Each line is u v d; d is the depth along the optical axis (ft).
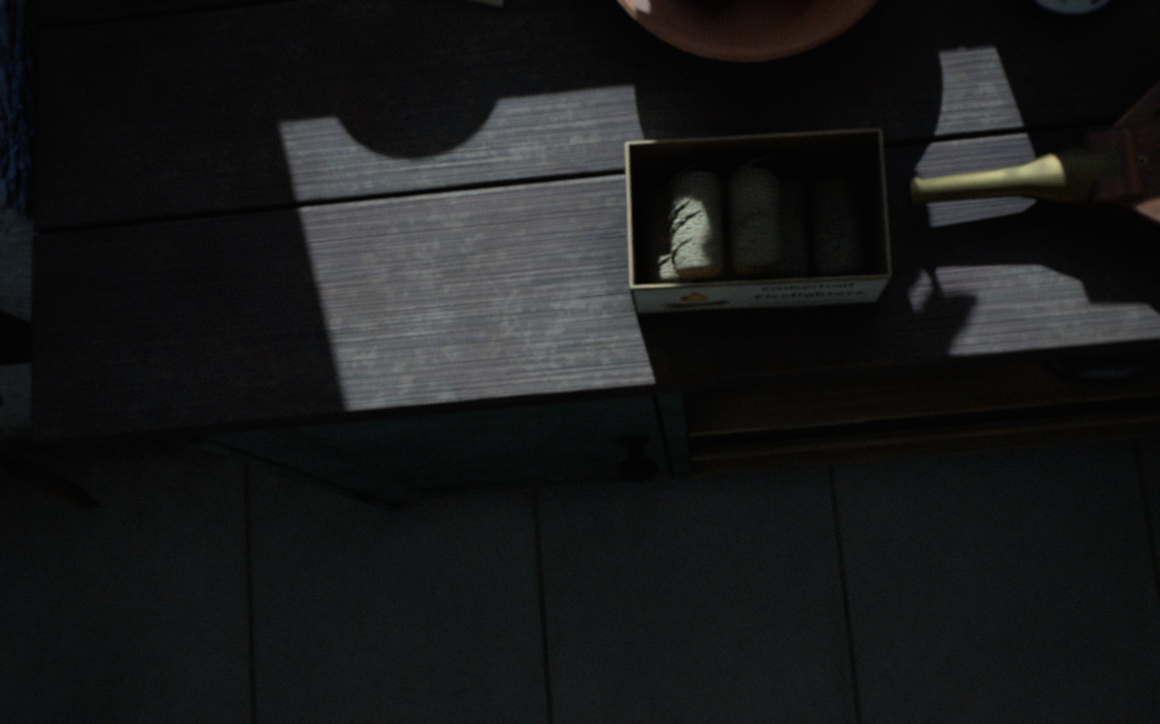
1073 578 4.727
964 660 4.709
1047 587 4.729
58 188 2.511
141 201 2.492
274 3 2.544
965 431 4.124
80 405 2.428
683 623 4.819
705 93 2.432
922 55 2.408
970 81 2.391
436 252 2.421
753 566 4.833
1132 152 2.232
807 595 4.798
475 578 4.915
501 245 2.412
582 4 2.485
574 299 2.382
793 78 2.422
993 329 2.306
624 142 2.428
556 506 4.937
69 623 5.020
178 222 2.477
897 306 2.328
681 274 2.234
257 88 2.513
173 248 2.468
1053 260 2.318
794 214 2.281
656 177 2.375
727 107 2.423
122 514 5.079
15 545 5.094
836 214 2.269
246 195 2.475
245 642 4.947
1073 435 4.561
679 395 2.911
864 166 2.343
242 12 2.544
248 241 2.457
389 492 4.420
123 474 5.107
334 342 2.407
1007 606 4.730
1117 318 2.290
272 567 4.990
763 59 2.256
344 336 2.407
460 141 2.457
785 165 2.328
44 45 2.569
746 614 4.805
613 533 4.901
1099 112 2.360
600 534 4.904
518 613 4.878
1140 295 2.294
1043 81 2.379
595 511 4.921
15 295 3.192
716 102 2.427
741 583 4.826
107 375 2.434
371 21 2.517
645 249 2.321
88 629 5.009
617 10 2.477
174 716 4.921
